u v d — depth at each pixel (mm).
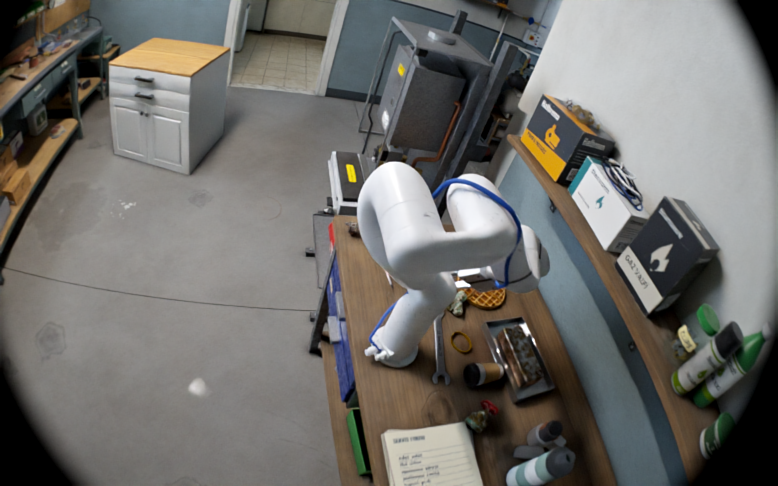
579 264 1010
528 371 948
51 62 1589
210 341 1676
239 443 1338
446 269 526
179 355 1555
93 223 1907
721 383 404
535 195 1240
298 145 3157
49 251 1613
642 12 741
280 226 2411
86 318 1459
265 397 1555
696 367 439
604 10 887
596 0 912
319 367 1764
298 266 2212
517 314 1173
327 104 3876
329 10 5230
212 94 2491
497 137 4183
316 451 1422
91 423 1081
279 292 2035
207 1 2990
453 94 1359
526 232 761
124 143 2363
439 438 773
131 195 2192
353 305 1041
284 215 2495
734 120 508
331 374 1591
